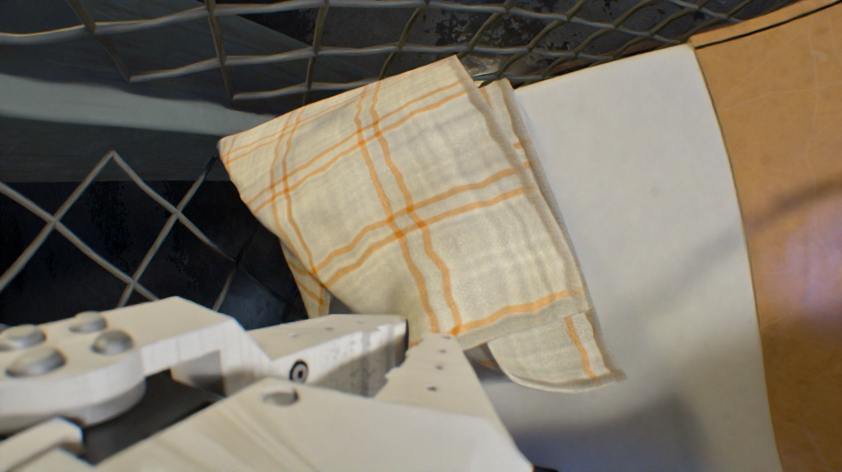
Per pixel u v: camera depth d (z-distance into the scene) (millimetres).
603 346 116
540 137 125
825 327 92
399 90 153
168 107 214
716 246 105
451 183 123
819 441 95
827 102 88
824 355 93
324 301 141
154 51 208
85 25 126
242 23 284
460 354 84
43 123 150
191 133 233
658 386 114
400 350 105
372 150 137
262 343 79
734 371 103
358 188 133
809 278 93
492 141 125
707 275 107
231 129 259
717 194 104
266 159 171
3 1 139
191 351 55
